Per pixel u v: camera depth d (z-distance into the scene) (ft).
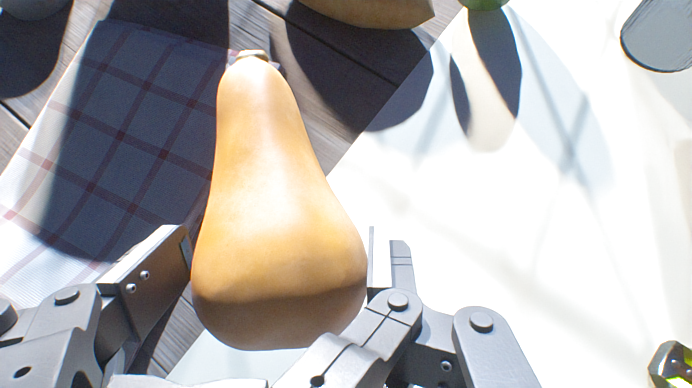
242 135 0.417
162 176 0.933
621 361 0.744
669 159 0.840
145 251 0.363
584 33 0.947
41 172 0.995
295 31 1.061
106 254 0.893
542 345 0.768
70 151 0.999
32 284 0.839
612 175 0.844
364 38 1.028
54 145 1.012
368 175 0.910
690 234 0.793
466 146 0.902
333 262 0.374
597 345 0.756
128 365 0.838
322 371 0.202
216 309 0.357
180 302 0.887
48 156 1.006
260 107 0.430
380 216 0.879
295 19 1.072
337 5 0.953
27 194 0.981
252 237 0.361
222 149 0.427
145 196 0.924
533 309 0.788
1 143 1.071
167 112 0.986
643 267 0.786
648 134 0.860
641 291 0.774
